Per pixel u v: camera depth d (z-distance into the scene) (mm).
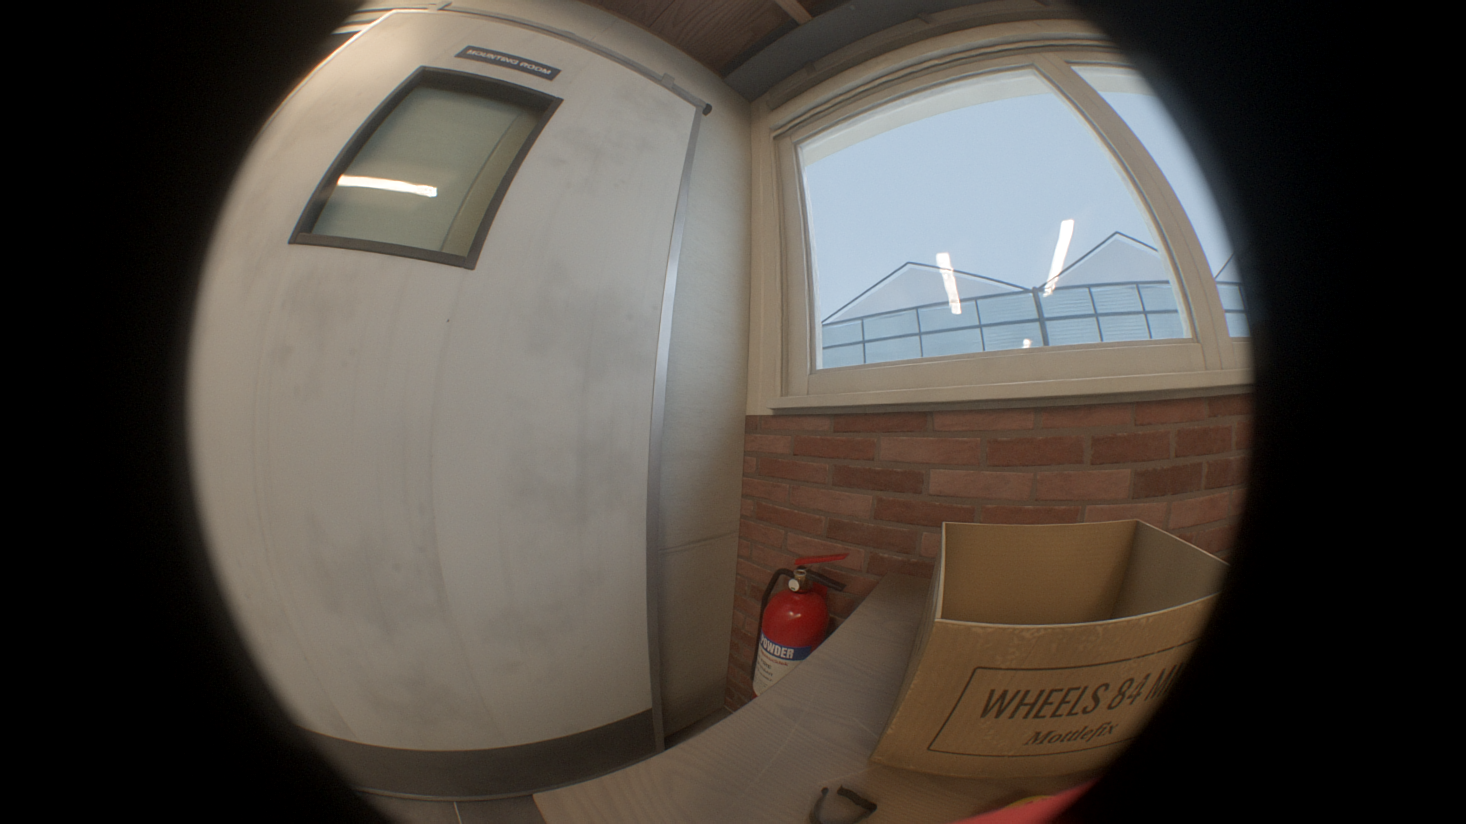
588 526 474
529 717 299
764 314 842
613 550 502
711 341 774
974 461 412
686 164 653
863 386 631
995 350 425
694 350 735
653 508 567
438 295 310
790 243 824
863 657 229
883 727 124
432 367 310
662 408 594
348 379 205
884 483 542
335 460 181
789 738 133
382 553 217
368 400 232
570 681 387
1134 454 156
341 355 194
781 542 707
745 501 813
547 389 442
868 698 165
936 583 172
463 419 345
